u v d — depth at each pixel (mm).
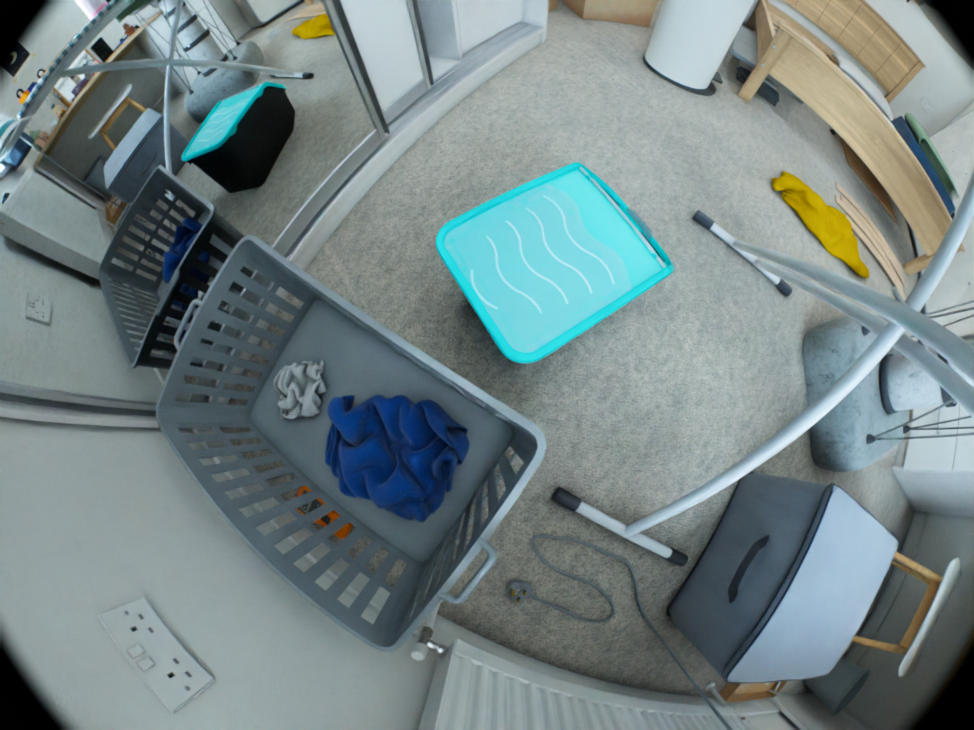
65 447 188
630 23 933
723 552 500
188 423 453
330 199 663
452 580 335
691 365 646
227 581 316
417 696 319
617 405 638
